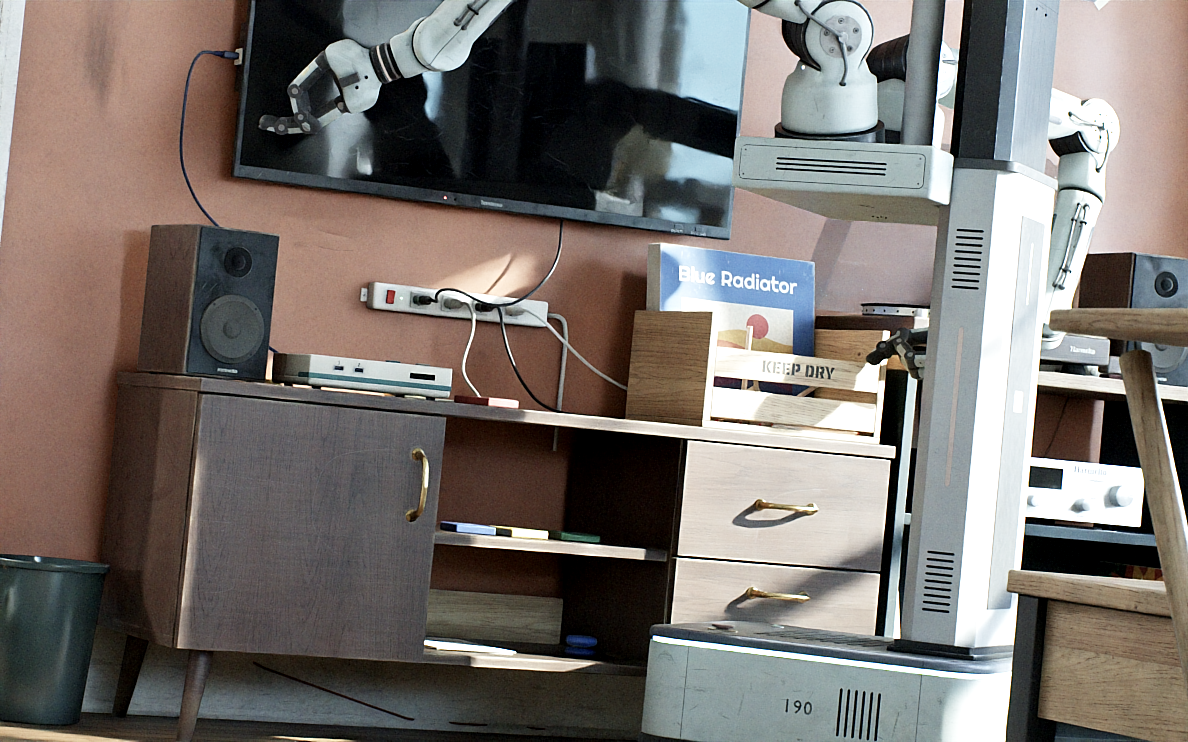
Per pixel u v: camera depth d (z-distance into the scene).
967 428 4.828
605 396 5.768
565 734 5.715
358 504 5.082
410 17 5.525
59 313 5.336
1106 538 5.695
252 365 5.175
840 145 4.825
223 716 5.441
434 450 5.137
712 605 5.353
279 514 5.025
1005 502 4.918
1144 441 2.120
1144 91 6.267
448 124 5.556
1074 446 6.200
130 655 5.298
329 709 5.531
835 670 4.779
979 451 4.827
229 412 4.989
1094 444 6.219
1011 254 4.853
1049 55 5.040
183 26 5.427
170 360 5.165
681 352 5.473
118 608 5.225
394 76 4.840
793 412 5.447
